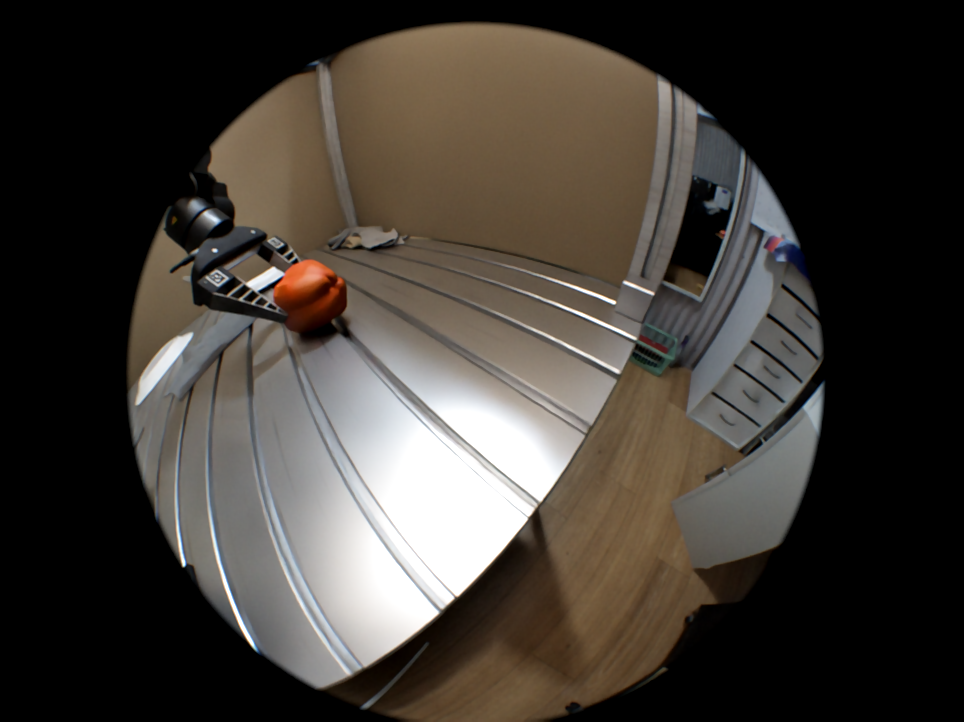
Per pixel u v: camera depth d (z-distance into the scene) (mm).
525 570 685
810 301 265
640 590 543
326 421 153
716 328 1041
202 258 107
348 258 447
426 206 419
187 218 86
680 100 60
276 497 99
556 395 145
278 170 399
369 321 226
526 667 411
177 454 106
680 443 960
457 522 95
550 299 236
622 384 1286
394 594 72
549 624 527
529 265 313
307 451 122
